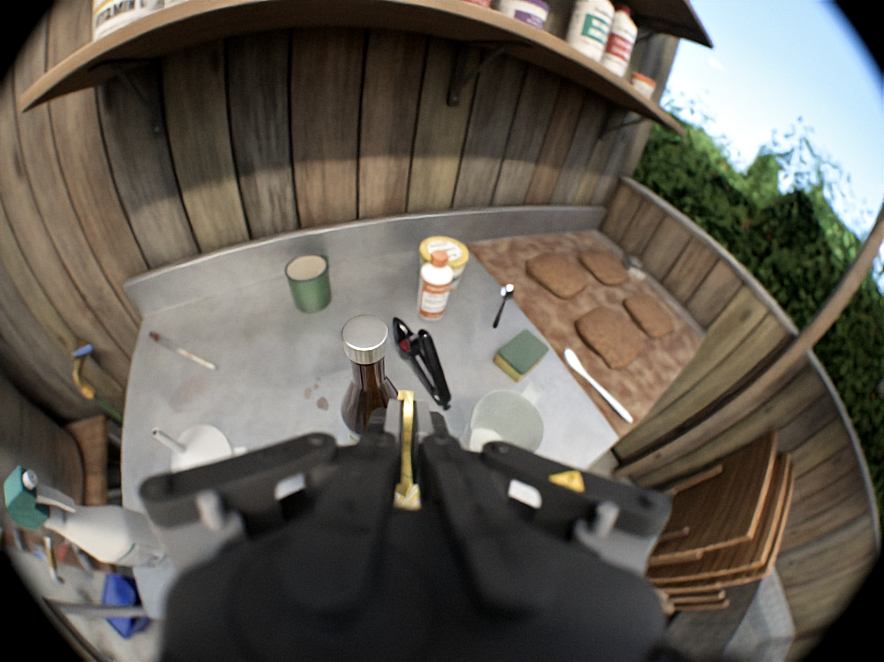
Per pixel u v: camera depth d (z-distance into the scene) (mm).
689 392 834
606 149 792
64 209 175
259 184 442
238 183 426
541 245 858
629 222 952
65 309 263
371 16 239
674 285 841
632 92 387
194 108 271
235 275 510
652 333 631
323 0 155
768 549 201
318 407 401
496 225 789
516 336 528
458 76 449
